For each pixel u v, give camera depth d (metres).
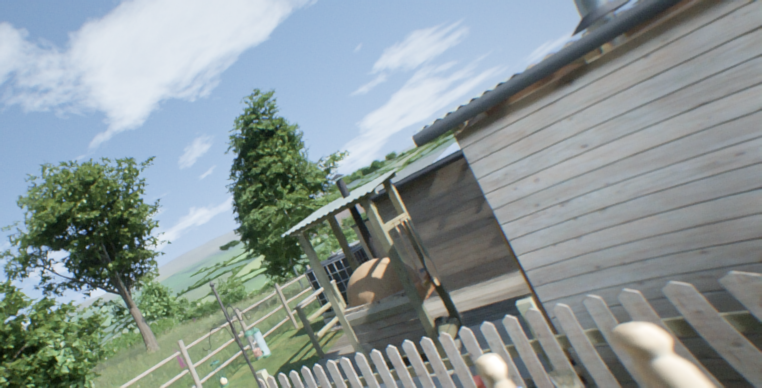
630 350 0.255
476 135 3.118
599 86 2.745
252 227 18.006
